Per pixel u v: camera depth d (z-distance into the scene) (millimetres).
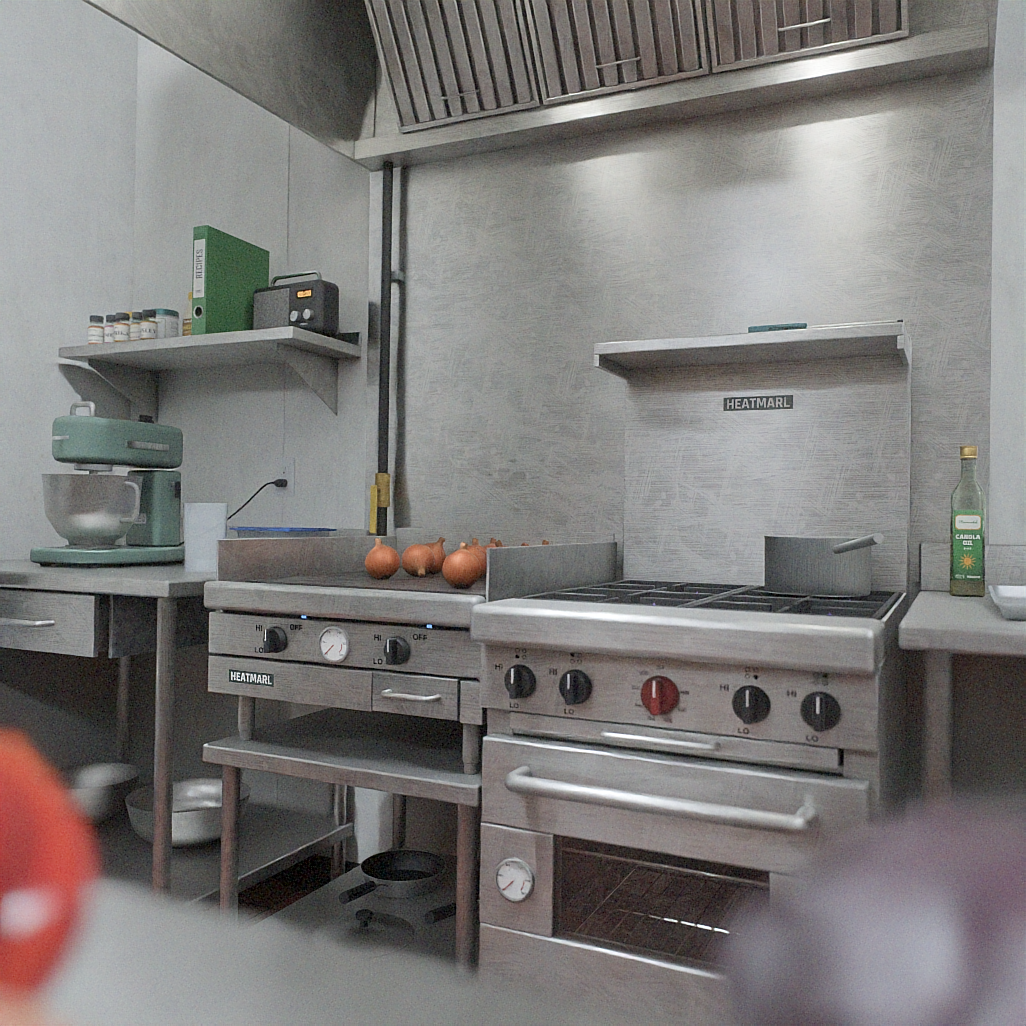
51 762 2729
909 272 1999
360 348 2593
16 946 219
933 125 1983
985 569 1898
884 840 203
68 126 2758
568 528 2325
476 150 2424
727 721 1355
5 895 222
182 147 2898
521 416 2384
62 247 2744
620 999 1405
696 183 2200
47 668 2714
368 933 1870
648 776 1392
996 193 1934
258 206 2766
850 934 170
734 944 198
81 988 273
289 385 2707
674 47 2083
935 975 151
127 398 2963
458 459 2461
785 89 2054
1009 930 155
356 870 2248
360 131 2528
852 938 168
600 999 1419
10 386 2599
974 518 1788
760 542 2034
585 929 1804
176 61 2914
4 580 2115
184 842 2253
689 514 2102
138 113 2981
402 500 2532
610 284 2287
